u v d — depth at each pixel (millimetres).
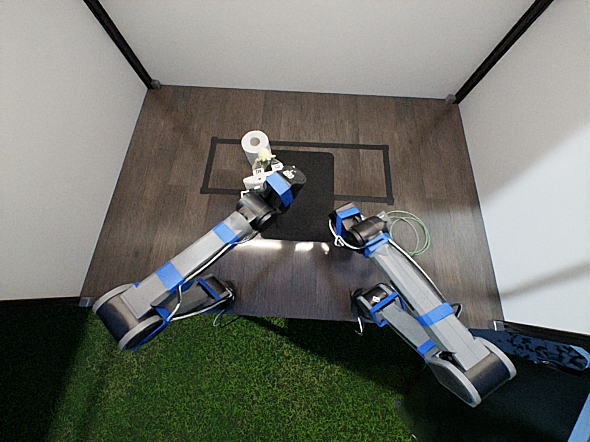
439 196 851
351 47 807
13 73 533
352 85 957
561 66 600
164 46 840
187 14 735
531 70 679
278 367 1412
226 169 878
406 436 1311
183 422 1321
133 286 335
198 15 736
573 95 570
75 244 707
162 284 343
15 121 542
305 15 719
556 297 583
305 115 961
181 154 896
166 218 814
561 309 571
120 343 308
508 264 718
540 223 631
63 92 647
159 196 840
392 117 963
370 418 1336
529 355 1294
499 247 753
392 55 826
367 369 1413
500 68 786
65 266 680
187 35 798
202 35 795
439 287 750
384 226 438
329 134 933
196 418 1327
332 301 733
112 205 827
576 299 542
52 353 1423
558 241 585
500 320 721
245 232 410
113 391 1364
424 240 799
